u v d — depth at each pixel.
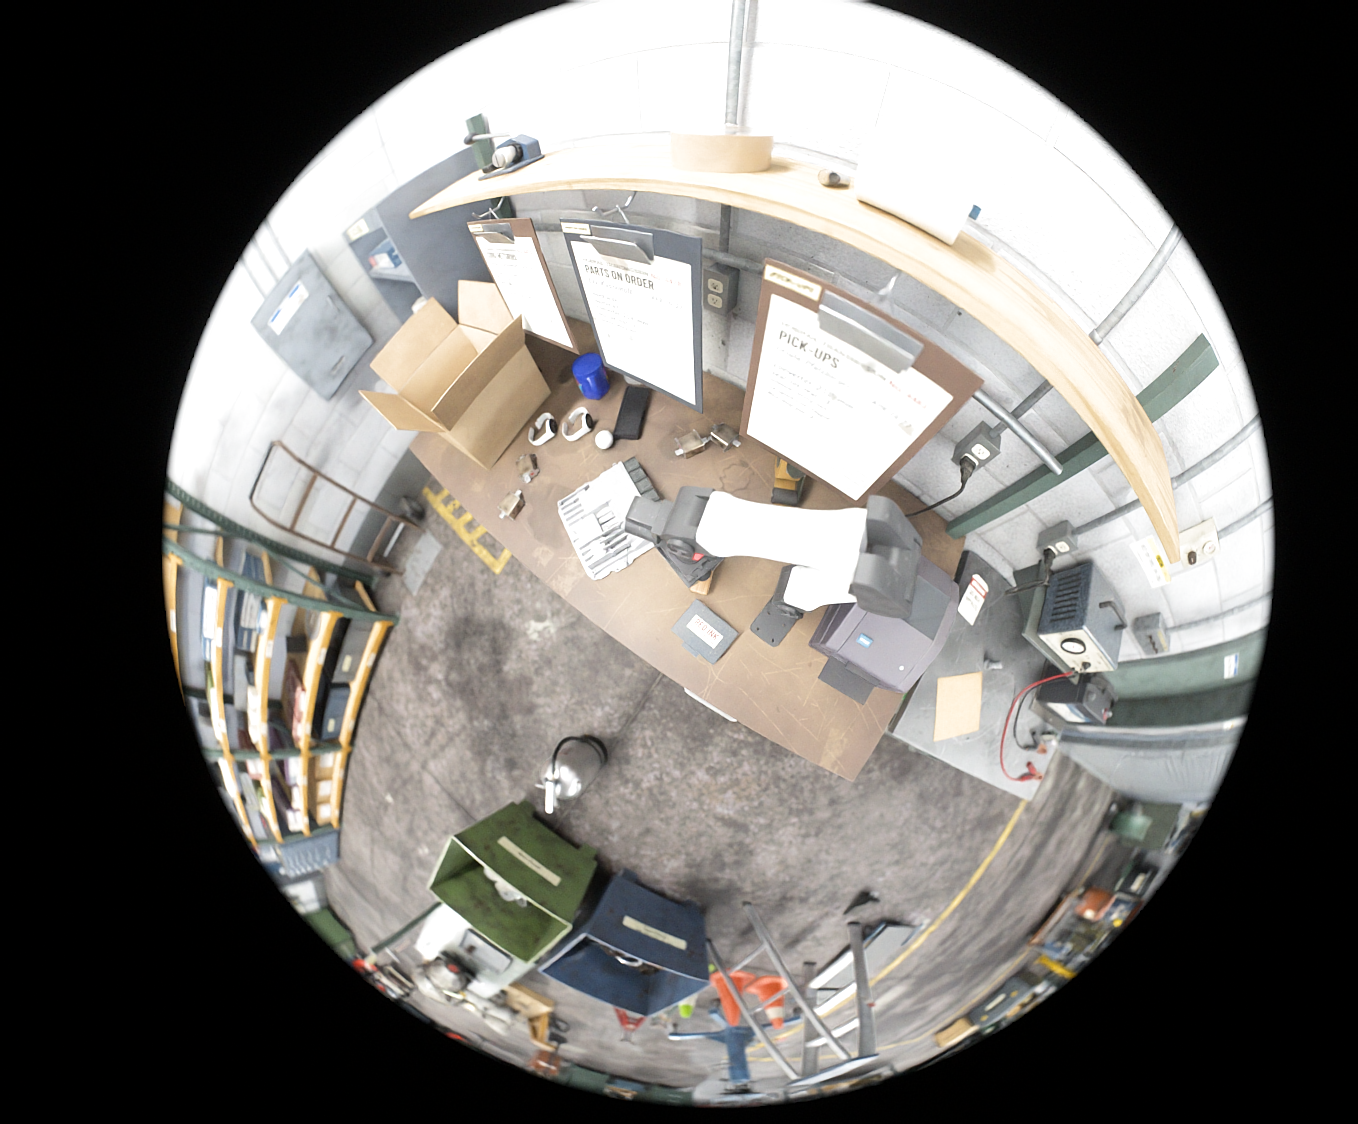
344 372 0.771
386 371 0.583
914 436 0.336
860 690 0.625
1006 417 0.408
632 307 0.404
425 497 1.717
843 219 0.193
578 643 1.545
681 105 0.230
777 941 1.079
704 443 0.824
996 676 0.725
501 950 0.570
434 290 0.591
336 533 0.998
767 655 0.701
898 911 1.107
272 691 0.667
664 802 1.355
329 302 0.481
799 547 0.341
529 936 0.711
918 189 0.151
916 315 0.435
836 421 0.397
